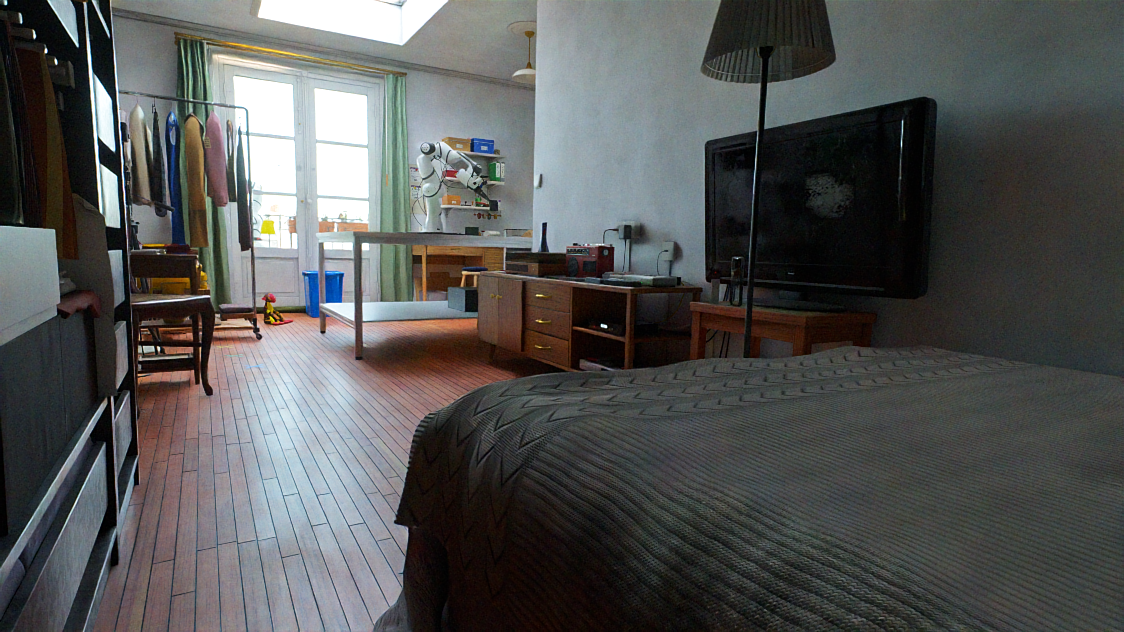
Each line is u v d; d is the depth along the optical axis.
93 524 1.136
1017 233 1.634
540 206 3.893
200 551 1.408
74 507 0.982
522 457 0.845
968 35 1.723
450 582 1.061
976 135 1.711
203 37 5.433
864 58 1.983
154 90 5.484
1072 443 0.882
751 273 1.845
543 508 0.760
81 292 1.202
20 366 0.754
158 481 1.807
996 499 0.668
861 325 1.941
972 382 1.290
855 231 1.888
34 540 0.847
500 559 0.848
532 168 7.353
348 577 1.307
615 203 3.185
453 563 1.032
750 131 2.393
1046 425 0.973
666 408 1.006
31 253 0.811
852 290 1.917
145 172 3.933
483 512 0.890
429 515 1.076
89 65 1.240
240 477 1.846
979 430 0.932
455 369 3.521
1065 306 1.553
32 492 0.788
